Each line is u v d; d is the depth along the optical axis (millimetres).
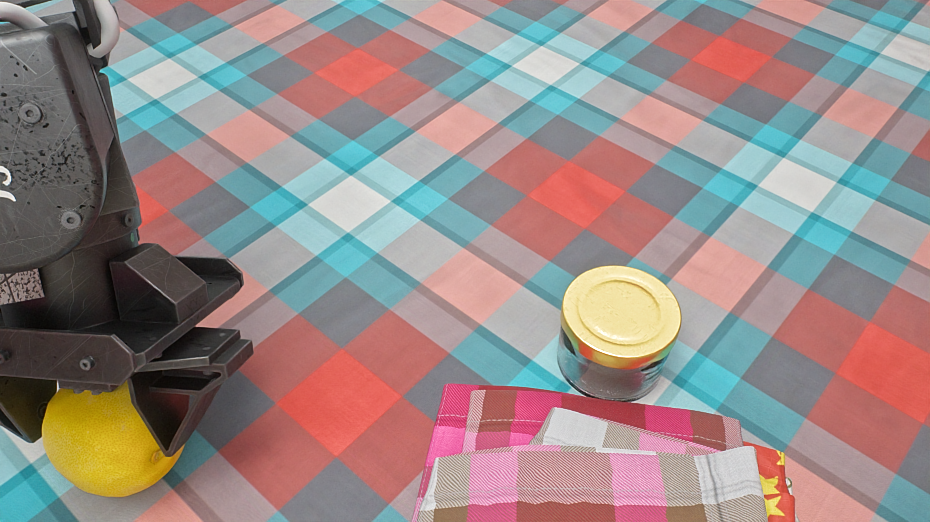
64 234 243
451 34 650
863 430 399
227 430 398
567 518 343
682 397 412
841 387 416
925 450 391
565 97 591
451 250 483
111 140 273
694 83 604
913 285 465
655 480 356
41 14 670
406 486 377
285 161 540
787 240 490
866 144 554
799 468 384
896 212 507
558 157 544
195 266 366
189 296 320
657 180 528
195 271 367
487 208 509
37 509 369
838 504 372
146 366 311
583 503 347
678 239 490
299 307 452
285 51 633
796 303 455
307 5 682
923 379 420
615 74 612
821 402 410
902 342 436
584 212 506
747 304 455
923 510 370
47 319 307
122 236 314
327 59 625
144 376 324
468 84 602
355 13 673
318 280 466
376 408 407
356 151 548
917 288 463
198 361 313
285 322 445
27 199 236
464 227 497
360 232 494
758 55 630
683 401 410
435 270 472
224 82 603
